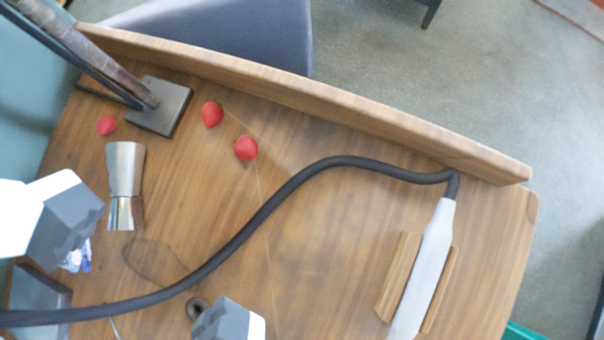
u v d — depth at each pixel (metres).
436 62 1.295
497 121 1.223
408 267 0.206
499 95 1.249
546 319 1.020
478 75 1.274
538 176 1.160
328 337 0.232
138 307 0.192
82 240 0.060
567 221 1.107
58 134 0.285
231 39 0.711
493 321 0.225
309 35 0.738
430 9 1.186
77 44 0.151
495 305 0.228
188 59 0.241
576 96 1.232
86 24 0.257
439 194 0.252
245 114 0.276
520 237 0.239
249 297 0.242
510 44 1.307
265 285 0.244
